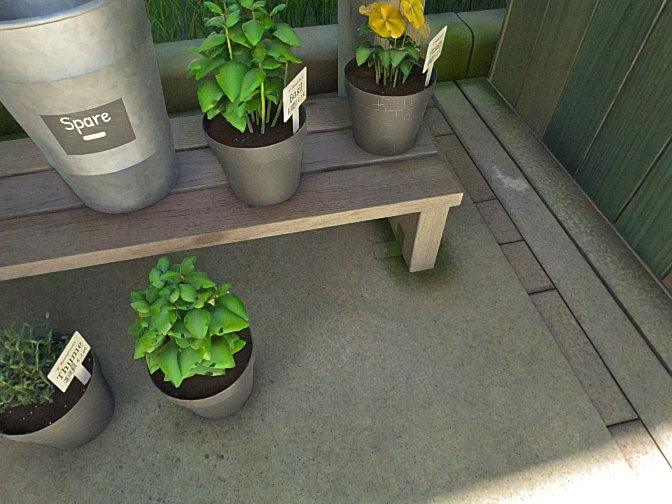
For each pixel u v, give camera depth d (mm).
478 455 501
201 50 398
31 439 435
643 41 608
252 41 391
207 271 673
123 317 622
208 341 408
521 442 509
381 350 586
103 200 507
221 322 416
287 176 508
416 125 569
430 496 475
